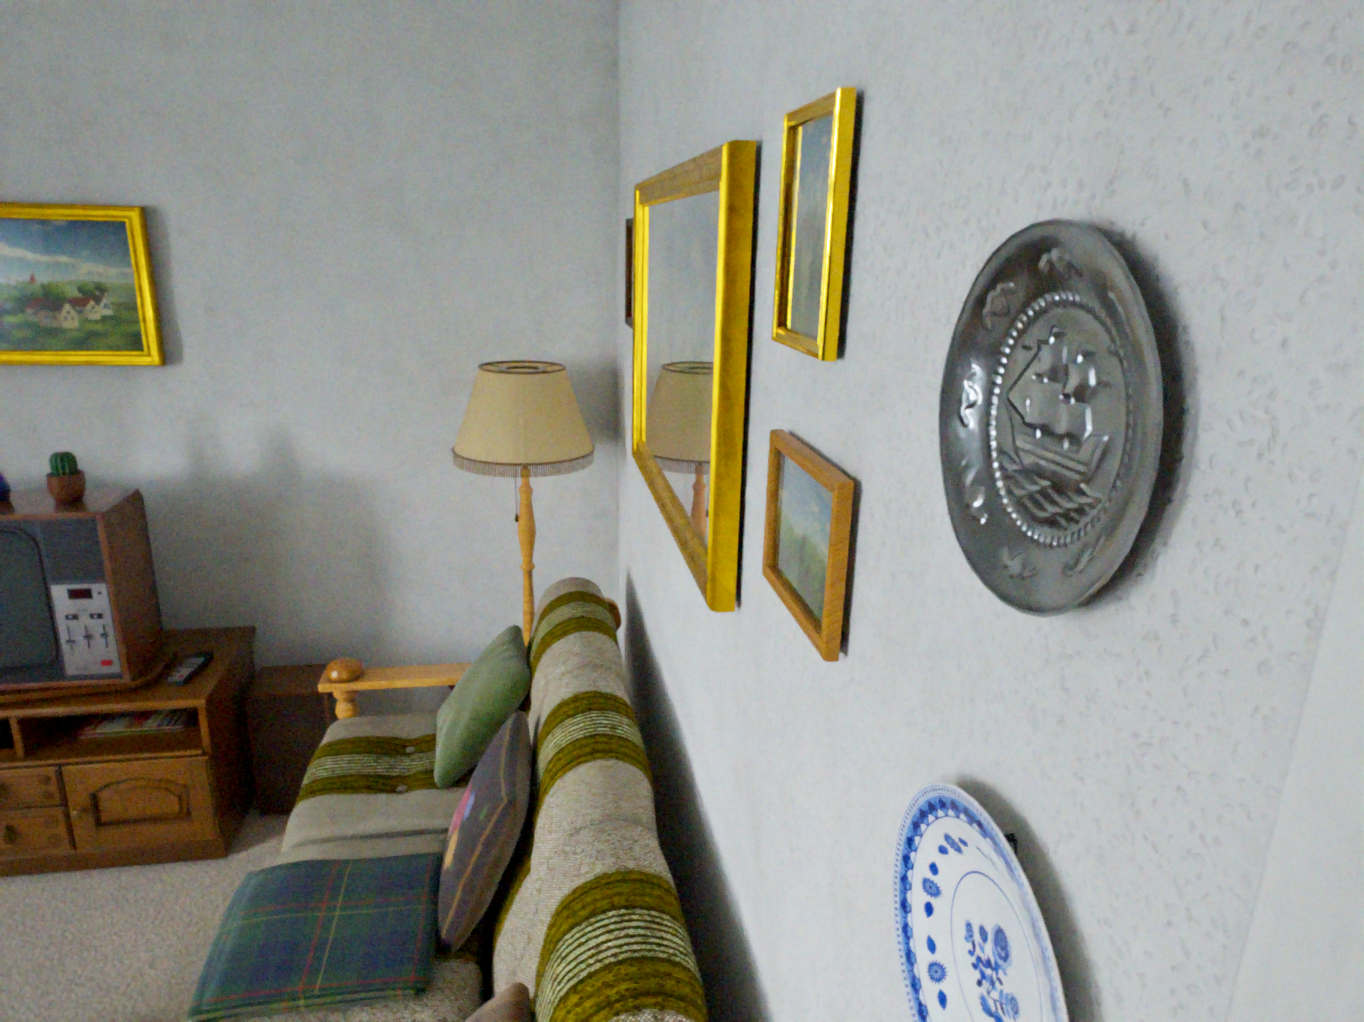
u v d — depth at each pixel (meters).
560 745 1.830
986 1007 0.614
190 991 2.260
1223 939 0.406
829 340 0.855
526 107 2.741
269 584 3.015
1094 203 0.483
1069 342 0.503
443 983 1.750
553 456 2.628
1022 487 0.554
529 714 2.316
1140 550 0.454
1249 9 0.378
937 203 0.666
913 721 0.731
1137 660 0.458
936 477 0.679
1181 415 0.423
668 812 2.101
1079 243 0.468
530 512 2.838
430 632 3.163
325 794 2.312
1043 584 0.512
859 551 0.841
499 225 2.823
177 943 2.410
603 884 1.413
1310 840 0.340
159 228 2.660
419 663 3.188
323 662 3.125
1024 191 0.550
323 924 1.816
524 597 2.921
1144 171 0.444
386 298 2.825
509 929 1.753
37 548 2.389
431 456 2.989
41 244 2.591
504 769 1.865
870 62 0.785
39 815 2.577
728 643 1.413
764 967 1.238
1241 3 0.382
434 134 2.717
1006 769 0.589
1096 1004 0.499
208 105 2.593
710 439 1.355
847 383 0.861
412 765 2.470
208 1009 1.642
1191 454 0.418
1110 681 0.480
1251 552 0.384
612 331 2.977
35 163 2.559
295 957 1.732
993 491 0.582
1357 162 0.331
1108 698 0.482
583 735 1.824
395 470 2.982
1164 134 0.430
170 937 2.430
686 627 1.792
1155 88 0.435
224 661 2.778
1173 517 0.430
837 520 0.833
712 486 1.263
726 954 1.488
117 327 2.687
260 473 2.908
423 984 1.713
